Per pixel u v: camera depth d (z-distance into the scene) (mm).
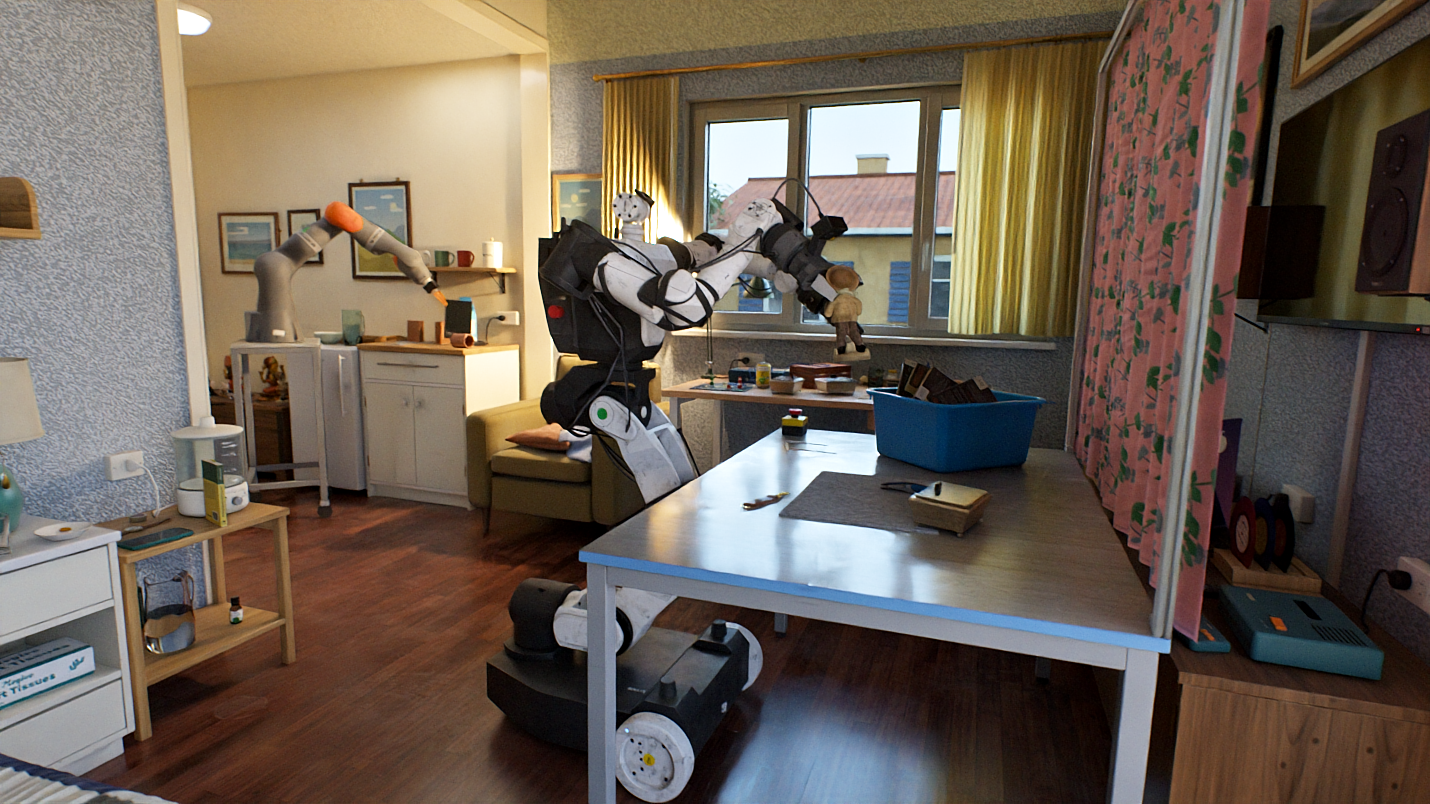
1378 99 1584
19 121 1889
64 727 1730
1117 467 1588
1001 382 3506
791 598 1185
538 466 3411
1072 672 2393
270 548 3381
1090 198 2123
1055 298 3351
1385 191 1192
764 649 2508
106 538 1776
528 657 2048
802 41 3604
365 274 4661
